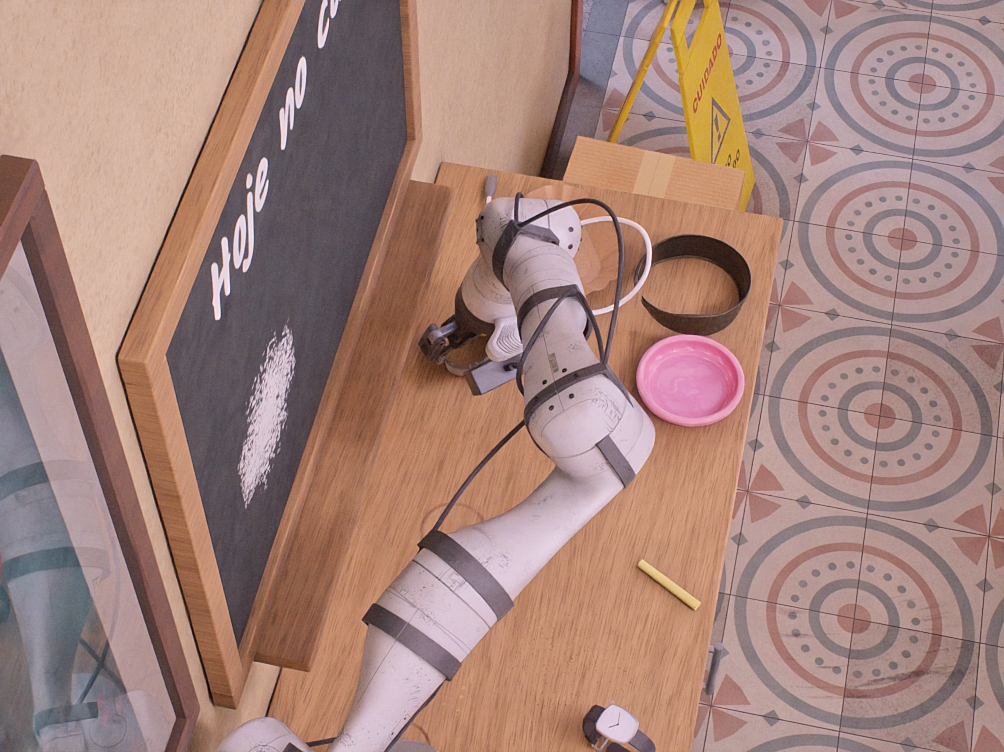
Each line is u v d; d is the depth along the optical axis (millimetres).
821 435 3264
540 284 1825
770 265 2337
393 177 2084
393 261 2062
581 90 3727
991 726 2954
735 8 3856
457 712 1996
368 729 1618
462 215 2383
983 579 3103
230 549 1666
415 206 2106
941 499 3190
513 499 2145
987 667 3012
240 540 1696
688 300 2306
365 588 2080
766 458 3237
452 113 2464
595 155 2995
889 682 2997
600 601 2071
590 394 1659
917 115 3688
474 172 2424
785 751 2931
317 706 2000
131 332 1316
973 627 3053
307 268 1761
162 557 1511
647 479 2160
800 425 3276
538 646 2040
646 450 1700
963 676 3003
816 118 3684
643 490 2152
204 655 1673
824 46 3795
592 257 2343
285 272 1682
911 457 3238
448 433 2196
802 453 3243
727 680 3000
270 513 1792
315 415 1910
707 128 3246
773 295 3437
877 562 3121
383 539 2115
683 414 2200
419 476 2163
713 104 3261
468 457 2177
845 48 3791
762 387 3321
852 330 3392
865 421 3280
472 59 2542
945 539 3146
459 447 2185
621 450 1680
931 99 3712
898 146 3642
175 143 1355
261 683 1952
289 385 1775
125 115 1241
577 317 1772
